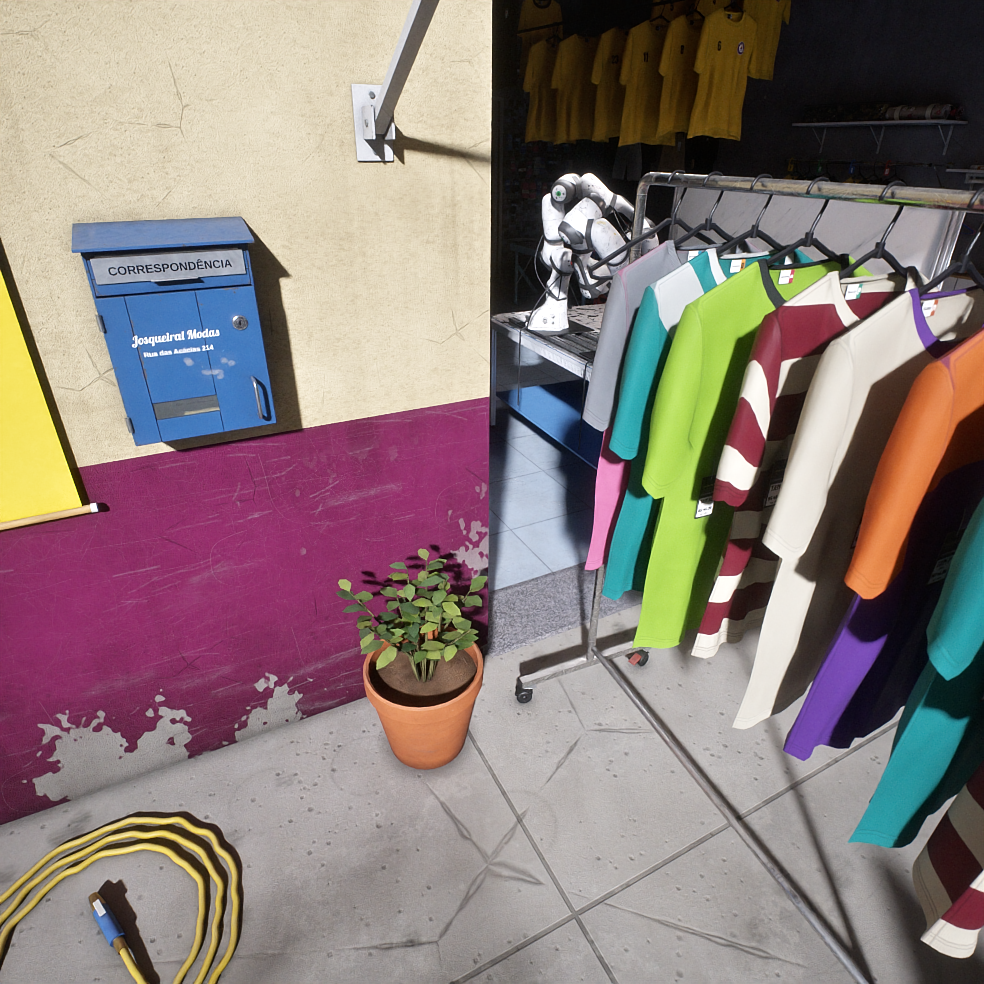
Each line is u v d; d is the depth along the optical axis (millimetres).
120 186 1140
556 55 4684
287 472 1535
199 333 1199
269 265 1315
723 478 950
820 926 1253
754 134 5753
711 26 3719
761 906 1432
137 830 1567
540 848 1553
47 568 1369
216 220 1217
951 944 747
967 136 4265
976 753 876
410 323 1515
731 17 3786
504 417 4085
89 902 1407
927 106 4226
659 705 1962
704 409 1040
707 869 1508
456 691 1675
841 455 822
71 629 1453
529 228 8367
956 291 844
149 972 1301
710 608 1104
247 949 1344
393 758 1782
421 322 1527
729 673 2085
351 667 1902
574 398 3763
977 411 712
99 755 1631
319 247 1345
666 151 6623
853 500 892
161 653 1587
